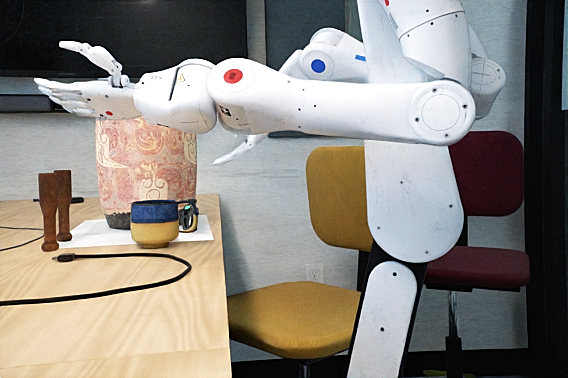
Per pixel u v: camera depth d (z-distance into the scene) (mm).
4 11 2088
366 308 1077
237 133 943
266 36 2261
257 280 2321
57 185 1116
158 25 2146
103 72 2132
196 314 673
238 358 2325
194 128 932
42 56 2107
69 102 1003
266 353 2337
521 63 2406
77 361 545
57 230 1383
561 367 2278
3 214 1747
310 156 1867
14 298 779
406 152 1013
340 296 1639
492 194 2202
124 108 966
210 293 764
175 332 613
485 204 2220
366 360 1081
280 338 1340
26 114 2197
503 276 1764
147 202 1152
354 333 1096
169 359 539
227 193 2293
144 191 1324
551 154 2241
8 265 996
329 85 874
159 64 2152
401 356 1067
